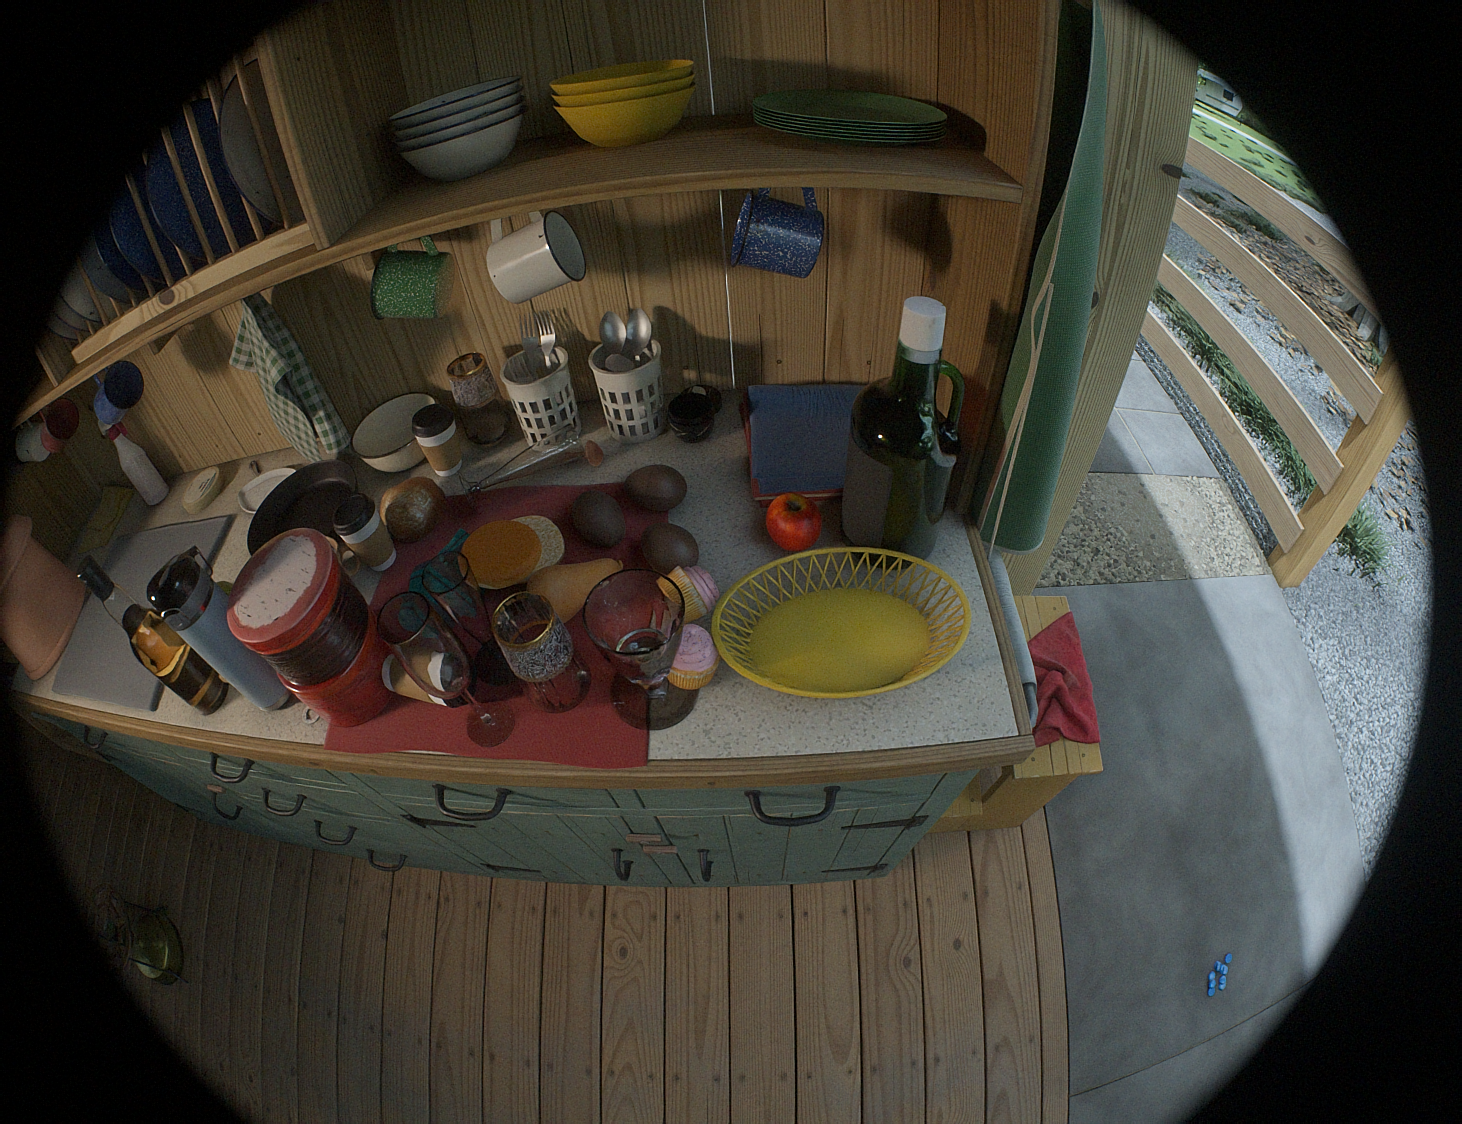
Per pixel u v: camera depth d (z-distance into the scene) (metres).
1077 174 0.455
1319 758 1.306
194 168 0.440
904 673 0.675
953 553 0.770
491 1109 1.043
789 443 0.872
